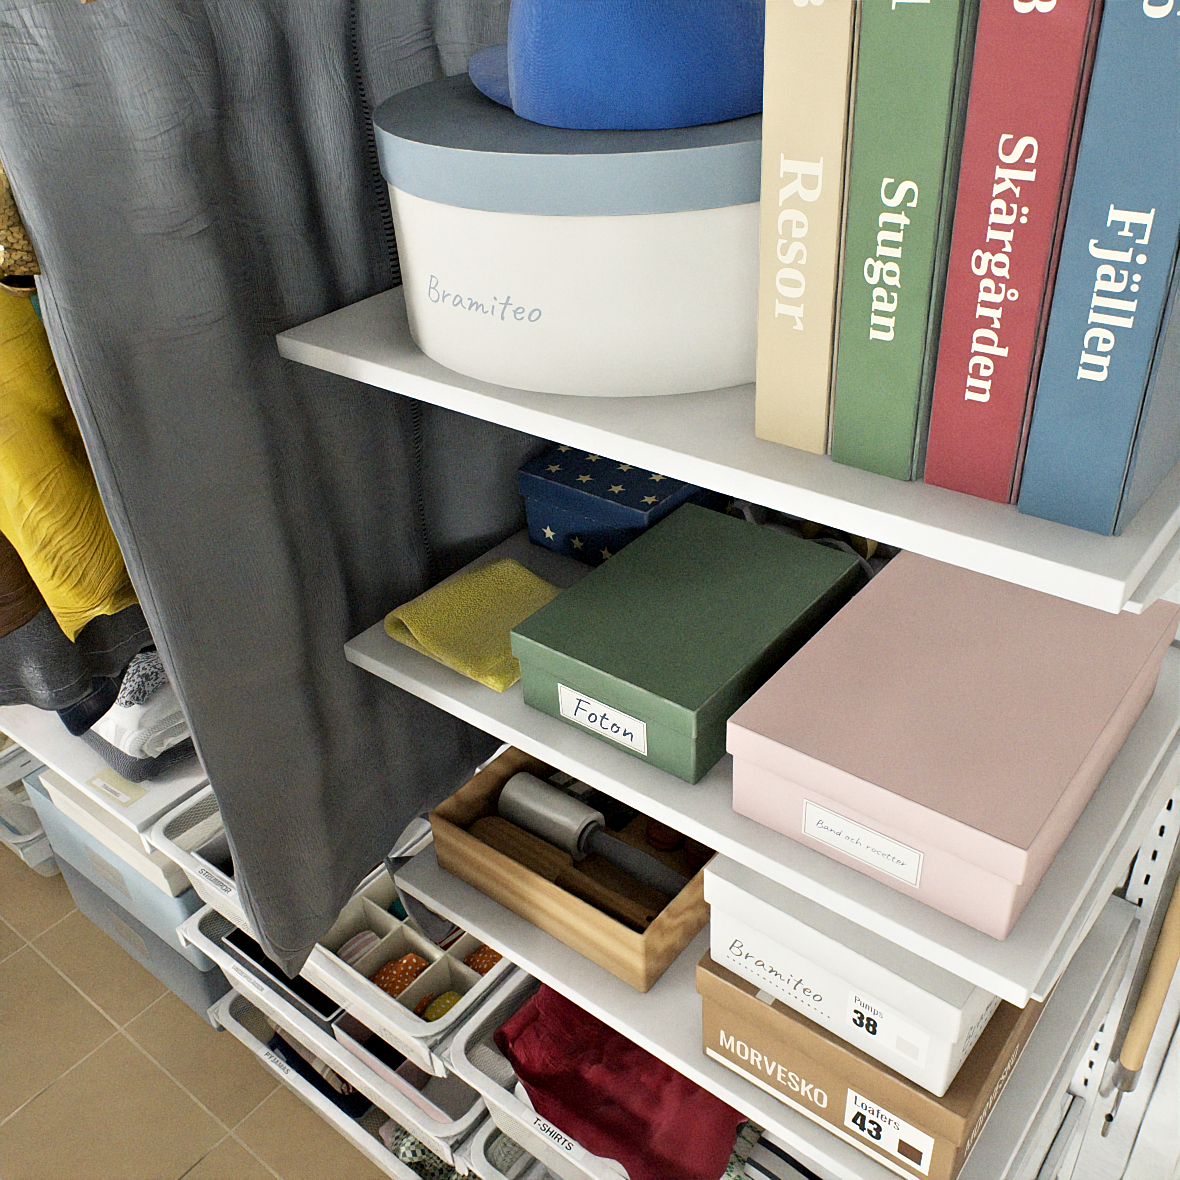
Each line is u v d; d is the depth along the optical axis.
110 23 0.703
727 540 0.983
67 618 0.989
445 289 0.743
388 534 1.072
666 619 0.889
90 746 1.811
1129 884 1.085
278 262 0.878
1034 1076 0.948
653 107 0.677
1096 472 0.540
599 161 0.642
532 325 0.713
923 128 0.517
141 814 1.699
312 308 0.911
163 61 0.722
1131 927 1.090
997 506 0.581
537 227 0.676
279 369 0.904
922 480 0.609
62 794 1.965
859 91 0.527
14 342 0.864
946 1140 0.824
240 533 0.895
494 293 0.714
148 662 1.717
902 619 0.853
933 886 0.721
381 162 0.760
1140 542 0.545
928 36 0.497
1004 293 0.532
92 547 0.953
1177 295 0.487
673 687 0.817
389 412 1.008
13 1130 1.938
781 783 0.767
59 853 2.192
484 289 0.718
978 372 0.558
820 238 0.579
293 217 0.867
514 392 0.739
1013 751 0.727
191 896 1.867
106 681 1.356
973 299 0.543
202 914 1.810
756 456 0.644
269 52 0.801
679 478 0.661
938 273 0.546
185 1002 2.121
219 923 1.868
